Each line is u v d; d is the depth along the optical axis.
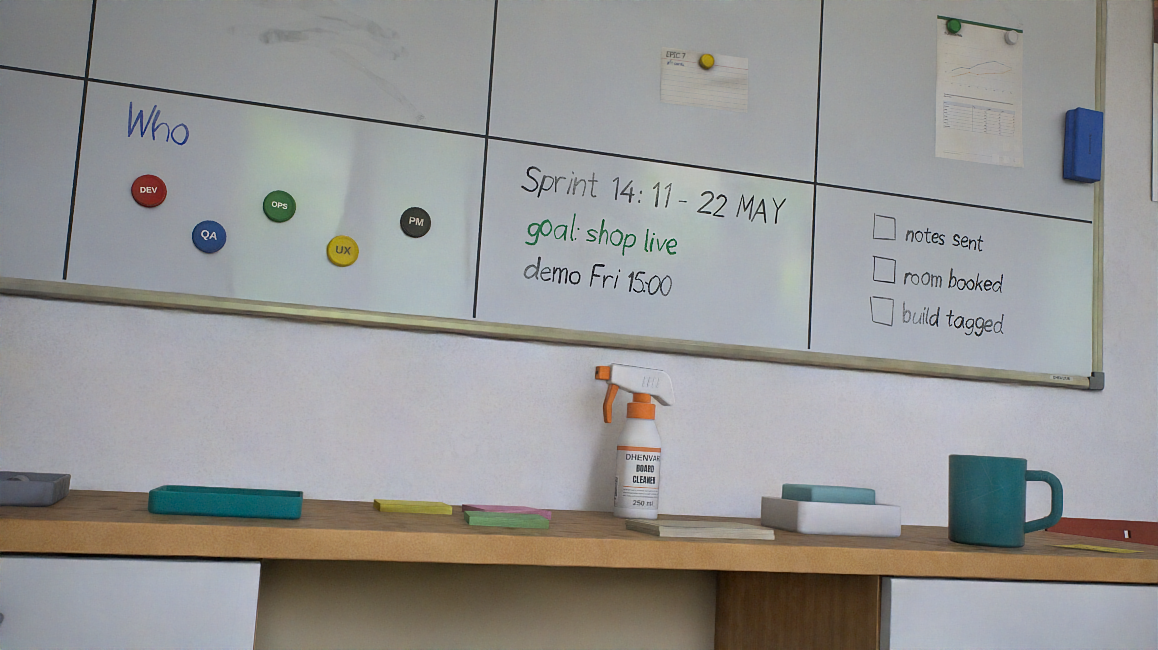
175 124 1.291
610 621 1.390
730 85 1.511
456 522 1.074
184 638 0.878
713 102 1.501
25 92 1.246
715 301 1.477
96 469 1.247
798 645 1.225
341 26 1.359
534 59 1.430
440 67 1.392
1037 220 1.644
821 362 1.512
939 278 1.585
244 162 1.310
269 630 1.269
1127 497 1.667
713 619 1.432
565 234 1.422
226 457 1.290
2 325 1.232
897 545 1.128
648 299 1.449
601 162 1.446
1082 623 1.132
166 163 1.284
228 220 1.299
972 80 1.630
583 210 1.432
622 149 1.456
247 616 0.894
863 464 1.539
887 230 1.566
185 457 1.276
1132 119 1.731
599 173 1.443
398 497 1.345
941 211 1.596
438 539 0.944
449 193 1.381
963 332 1.589
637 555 0.996
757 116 1.520
